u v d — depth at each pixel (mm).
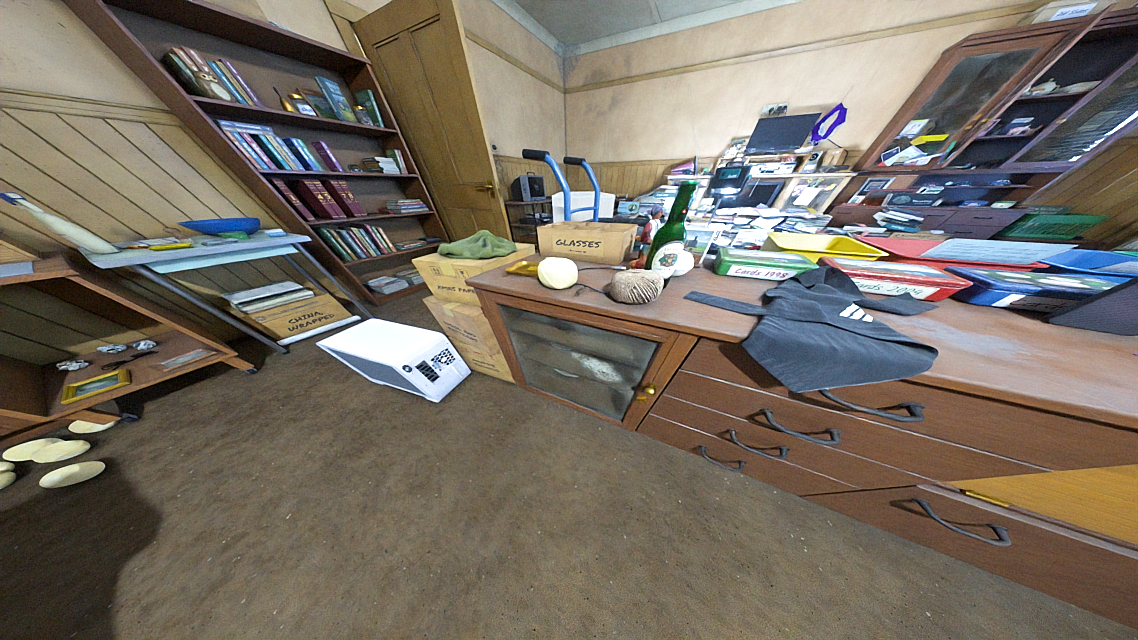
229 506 672
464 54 1207
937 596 516
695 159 2780
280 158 1184
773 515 645
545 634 476
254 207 1304
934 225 2278
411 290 2004
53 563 572
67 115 870
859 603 509
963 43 1691
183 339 1136
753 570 553
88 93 889
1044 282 355
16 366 889
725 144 2754
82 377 910
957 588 526
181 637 476
